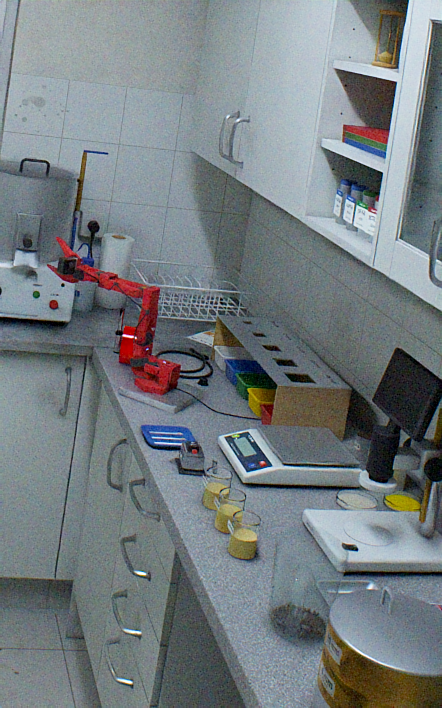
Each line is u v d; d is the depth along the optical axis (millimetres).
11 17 3481
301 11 2478
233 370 2702
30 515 2929
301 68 2431
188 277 3566
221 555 1816
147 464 2165
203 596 1701
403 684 1268
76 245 3496
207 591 1691
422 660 1294
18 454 2911
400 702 1269
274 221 3331
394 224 1866
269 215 3384
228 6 3082
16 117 3435
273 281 3267
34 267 2947
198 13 3510
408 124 1865
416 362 1892
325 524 1912
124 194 3510
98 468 2793
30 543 2935
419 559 1816
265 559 1819
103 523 2649
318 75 2321
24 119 3439
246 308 3480
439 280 1640
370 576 1798
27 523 2929
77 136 3471
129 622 2272
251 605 1662
